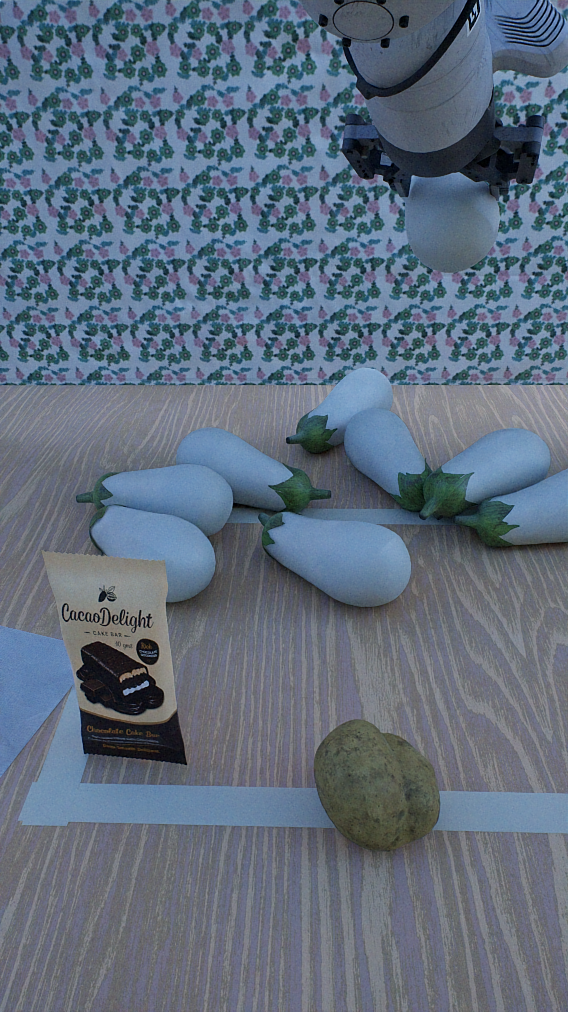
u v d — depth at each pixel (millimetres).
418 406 1050
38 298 1067
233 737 554
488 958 418
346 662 619
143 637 461
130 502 765
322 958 420
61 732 560
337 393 938
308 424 906
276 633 651
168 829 490
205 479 736
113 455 939
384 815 447
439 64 369
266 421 1016
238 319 1072
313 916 440
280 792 513
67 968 417
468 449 779
